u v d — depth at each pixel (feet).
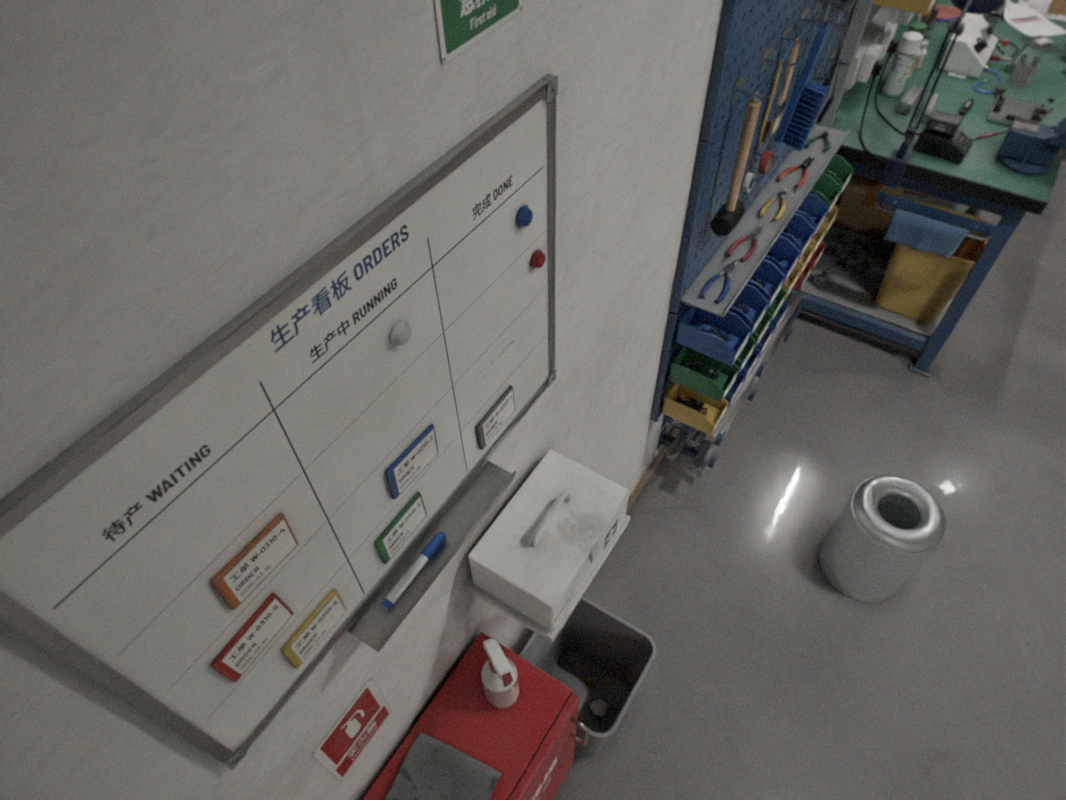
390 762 4.483
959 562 7.437
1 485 1.562
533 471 4.465
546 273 3.442
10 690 1.814
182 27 1.478
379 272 2.332
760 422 8.662
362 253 2.220
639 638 6.008
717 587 7.330
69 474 1.643
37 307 1.466
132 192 1.535
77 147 1.401
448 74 2.257
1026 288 10.038
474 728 4.598
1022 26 9.233
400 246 2.370
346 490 2.723
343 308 2.253
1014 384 8.937
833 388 8.971
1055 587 7.237
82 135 1.400
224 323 1.906
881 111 8.005
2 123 1.276
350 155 2.041
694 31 3.826
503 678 4.071
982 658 6.807
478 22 2.267
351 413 2.535
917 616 7.083
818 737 6.402
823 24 5.225
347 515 2.808
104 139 1.439
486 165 2.604
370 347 2.465
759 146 5.830
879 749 6.326
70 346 1.563
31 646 1.812
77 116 1.377
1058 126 7.007
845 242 10.060
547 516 4.114
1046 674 6.698
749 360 7.290
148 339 1.725
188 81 1.538
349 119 1.980
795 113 5.705
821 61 6.479
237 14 1.569
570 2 2.680
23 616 1.699
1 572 1.617
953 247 7.549
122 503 1.829
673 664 6.845
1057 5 9.354
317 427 2.399
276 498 2.371
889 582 6.819
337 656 3.327
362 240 2.171
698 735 6.438
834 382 9.033
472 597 4.651
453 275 2.729
